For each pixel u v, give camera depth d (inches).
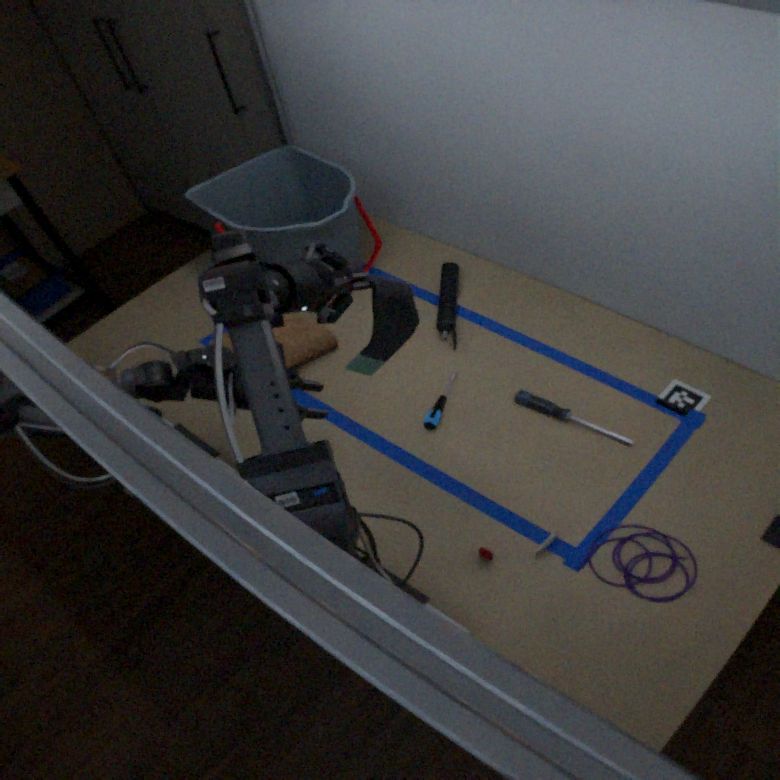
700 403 46.21
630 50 33.42
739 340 46.12
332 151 60.16
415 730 57.14
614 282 50.31
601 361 49.77
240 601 67.86
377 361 40.83
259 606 67.31
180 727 58.89
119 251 112.23
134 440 9.34
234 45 63.49
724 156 35.14
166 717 59.66
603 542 39.89
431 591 39.18
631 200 42.55
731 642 34.72
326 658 62.86
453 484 44.08
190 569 70.90
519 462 44.69
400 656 6.94
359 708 59.08
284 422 24.88
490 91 42.43
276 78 55.52
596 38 34.11
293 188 61.12
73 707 60.79
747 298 42.51
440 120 47.86
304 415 41.46
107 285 106.14
